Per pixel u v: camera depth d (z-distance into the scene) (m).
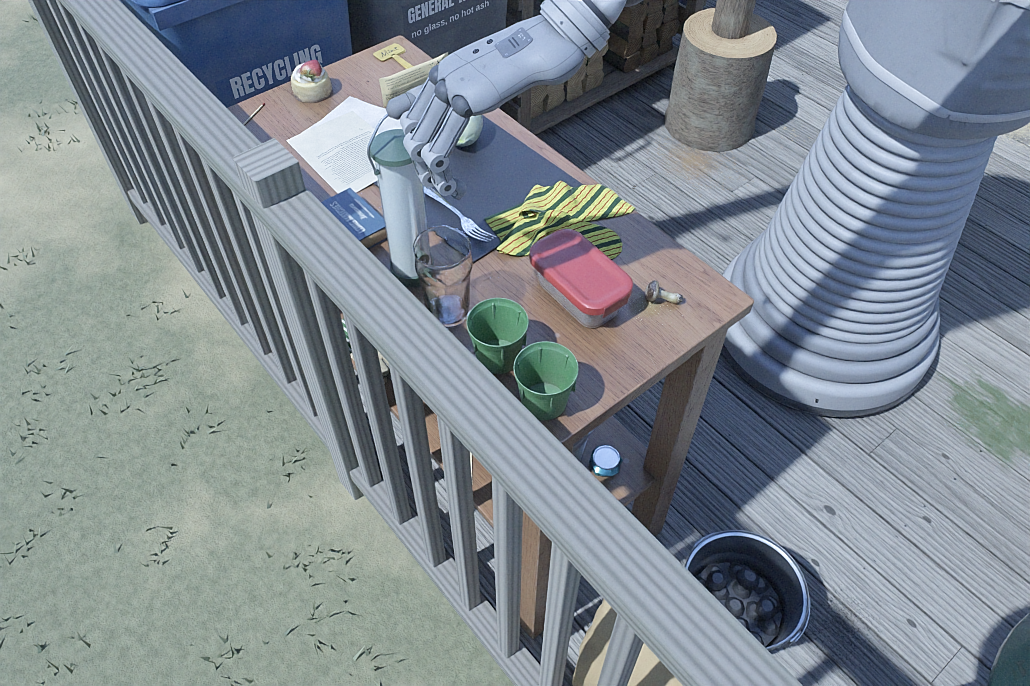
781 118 2.999
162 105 1.445
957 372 2.284
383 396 1.471
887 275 1.880
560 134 2.933
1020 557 1.944
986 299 2.453
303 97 1.627
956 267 2.533
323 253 1.216
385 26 2.049
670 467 1.675
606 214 1.432
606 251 1.377
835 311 1.985
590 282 1.251
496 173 1.498
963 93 1.484
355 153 1.528
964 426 2.173
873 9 1.623
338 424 1.776
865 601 1.876
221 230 1.796
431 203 1.447
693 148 2.888
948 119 1.530
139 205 2.495
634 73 3.031
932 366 2.298
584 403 1.189
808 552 1.950
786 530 1.985
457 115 0.954
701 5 2.987
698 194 2.742
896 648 1.811
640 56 3.047
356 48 2.197
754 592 1.740
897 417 2.192
